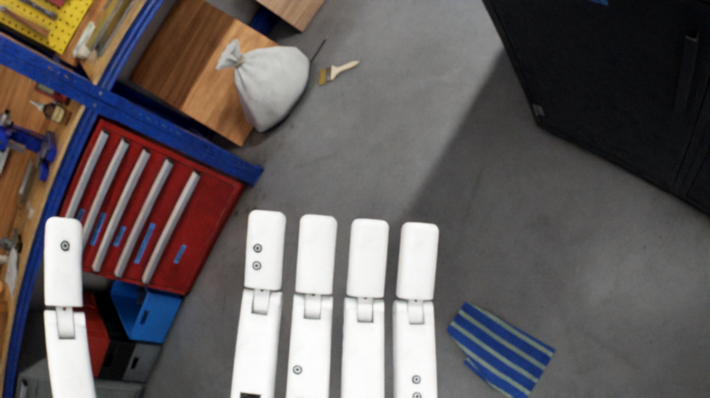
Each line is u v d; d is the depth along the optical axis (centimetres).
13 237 140.5
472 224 128.7
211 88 193.3
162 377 192.5
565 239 111.0
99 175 136.4
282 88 177.7
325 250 15.7
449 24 156.1
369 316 15.9
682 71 46.7
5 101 131.3
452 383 116.7
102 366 173.1
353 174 160.3
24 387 134.3
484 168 131.7
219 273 187.1
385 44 171.6
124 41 120.4
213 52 189.5
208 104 194.7
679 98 52.9
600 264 103.1
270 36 222.8
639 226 99.0
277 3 195.7
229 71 194.0
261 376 13.7
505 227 122.5
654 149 78.5
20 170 149.4
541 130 124.0
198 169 167.7
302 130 183.2
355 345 14.8
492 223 125.2
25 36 126.1
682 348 82.0
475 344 115.8
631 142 84.3
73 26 141.4
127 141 136.4
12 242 139.2
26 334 160.0
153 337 191.7
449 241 131.4
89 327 169.3
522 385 104.9
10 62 95.8
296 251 164.8
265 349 14.3
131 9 120.9
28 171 148.6
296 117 188.1
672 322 86.0
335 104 176.8
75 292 11.1
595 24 56.5
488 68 140.9
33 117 145.2
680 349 82.3
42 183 126.8
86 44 125.2
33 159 152.9
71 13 136.4
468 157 136.0
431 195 139.7
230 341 171.3
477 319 118.2
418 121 151.0
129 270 162.5
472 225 128.6
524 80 95.0
